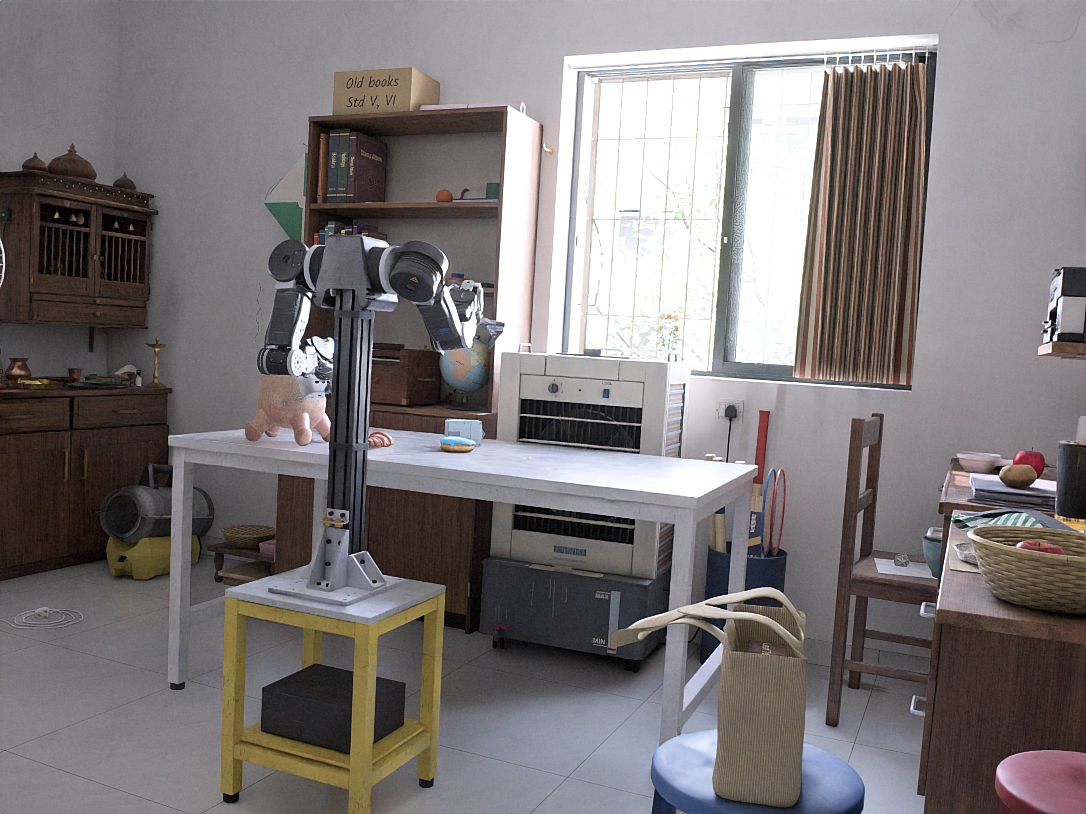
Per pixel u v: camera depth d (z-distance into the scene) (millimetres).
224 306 4327
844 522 2732
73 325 4088
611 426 3195
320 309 3877
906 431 3192
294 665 3023
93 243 4146
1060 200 2978
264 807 2104
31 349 4248
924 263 3148
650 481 2342
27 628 3193
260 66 4194
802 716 1255
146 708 2605
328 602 2029
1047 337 2232
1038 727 2012
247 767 2293
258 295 4246
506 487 2322
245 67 4228
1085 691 1973
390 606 2034
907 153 3245
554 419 3265
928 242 3140
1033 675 2012
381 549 3567
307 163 3750
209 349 4372
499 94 3738
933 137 3119
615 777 2363
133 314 4376
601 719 2732
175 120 4401
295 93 4125
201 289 4377
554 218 3667
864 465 3250
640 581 3089
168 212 4439
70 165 4114
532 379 3233
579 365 3173
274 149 4181
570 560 3215
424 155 3873
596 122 4098
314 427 2763
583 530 3247
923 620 3194
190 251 4394
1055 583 1122
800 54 3318
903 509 3206
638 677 3104
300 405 2664
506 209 3447
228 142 4281
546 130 3665
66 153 4323
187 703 2660
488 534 3530
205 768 2272
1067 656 1985
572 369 3182
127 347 4576
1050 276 2999
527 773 2358
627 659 3135
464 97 3799
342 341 2112
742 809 1263
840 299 3267
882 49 3210
